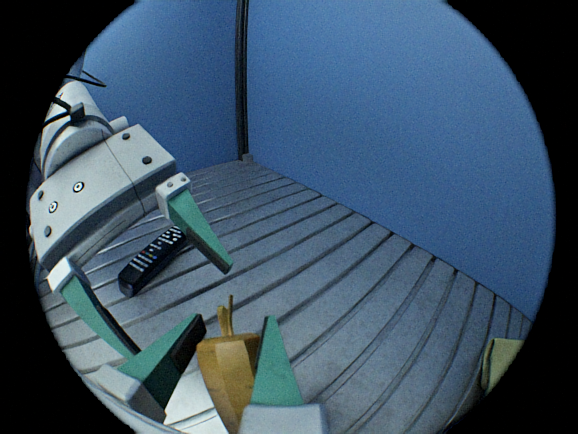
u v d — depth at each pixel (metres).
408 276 0.279
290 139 0.521
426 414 0.108
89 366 0.113
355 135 0.371
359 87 0.321
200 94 0.531
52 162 0.061
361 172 0.392
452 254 0.286
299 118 0.469
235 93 0.599
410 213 0.335
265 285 0.268
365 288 0.265
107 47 0.255
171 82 0.455
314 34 0.333
